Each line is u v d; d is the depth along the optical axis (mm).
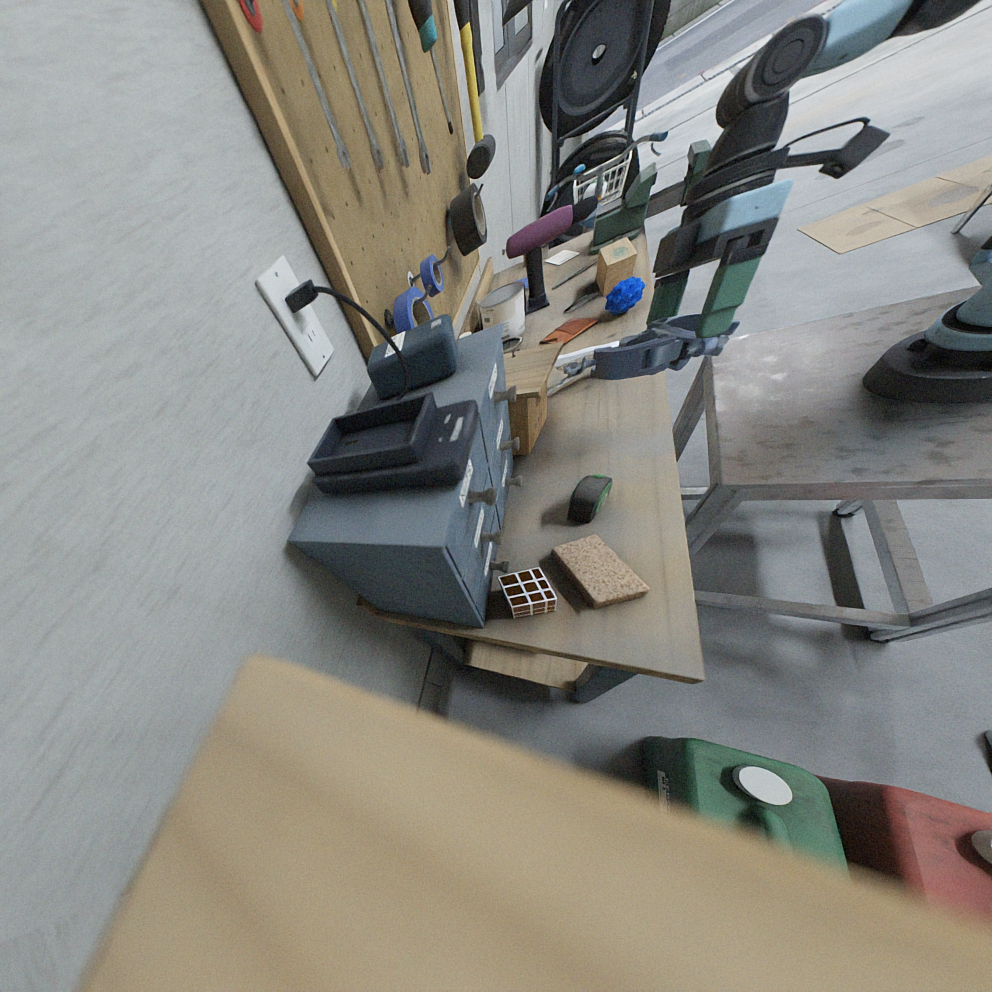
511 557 510
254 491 344
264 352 342
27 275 190
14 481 192
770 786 531
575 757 920
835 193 1626
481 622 448
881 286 1253
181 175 259
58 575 213
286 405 374
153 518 260
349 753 54
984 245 454
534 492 558
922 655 737
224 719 71
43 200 194
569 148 2651
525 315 900
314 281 398
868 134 276
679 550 406
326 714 60
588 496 447
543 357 516
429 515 278
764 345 638
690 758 611
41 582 206
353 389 488
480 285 1028
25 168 187
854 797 542
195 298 276
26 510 198
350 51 389
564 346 741
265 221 330
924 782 651
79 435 216
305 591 428
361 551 326
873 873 496
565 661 905
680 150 2689
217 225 287
